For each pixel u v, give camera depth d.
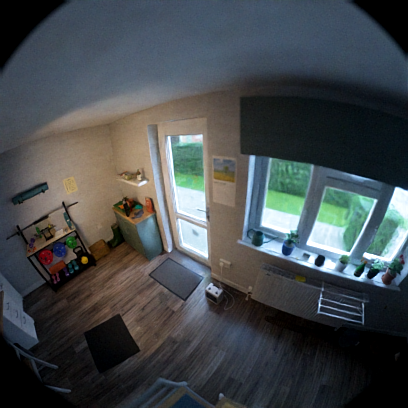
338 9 0.088
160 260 2.412
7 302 0.603
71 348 0.873
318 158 0.795
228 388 0.789
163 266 2.290
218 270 1.975
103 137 2.232
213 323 1.477
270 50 0.366
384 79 0.244
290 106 0.758
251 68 0.560
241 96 0.966
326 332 1.109
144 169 2.032
